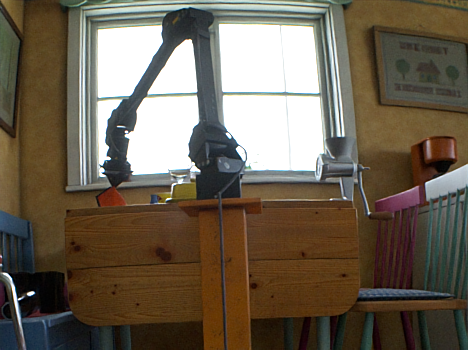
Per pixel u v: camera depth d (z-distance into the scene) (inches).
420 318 67.37
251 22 89.61
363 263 92.95
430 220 66.25
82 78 85.89
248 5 85.73
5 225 75.07
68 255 51.95
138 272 52.56
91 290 52.55
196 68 44.04
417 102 88.64
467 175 54.81
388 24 86.94
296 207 53.55
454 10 86.89
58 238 89.59
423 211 84.73
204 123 42.75
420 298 55.43
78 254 52.00
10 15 75.86
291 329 76.98
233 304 43.30
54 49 84.74
